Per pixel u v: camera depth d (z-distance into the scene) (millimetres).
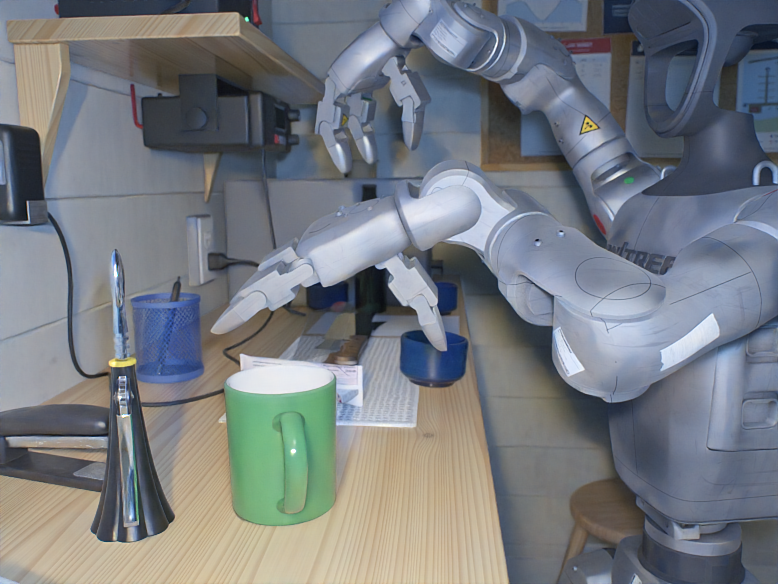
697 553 639
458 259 1850
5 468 572
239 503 490
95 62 830
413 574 424
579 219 1808
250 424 471
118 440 469
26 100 725
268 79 979
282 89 1083
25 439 571
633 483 666
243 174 1546
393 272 550
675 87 1725
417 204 514
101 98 908
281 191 1323
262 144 937
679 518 607
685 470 586
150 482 478
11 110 720
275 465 473
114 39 701
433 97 1794
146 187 1045
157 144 954
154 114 947
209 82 923
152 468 485
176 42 719
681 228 574
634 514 1462
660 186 640
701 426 568
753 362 558
